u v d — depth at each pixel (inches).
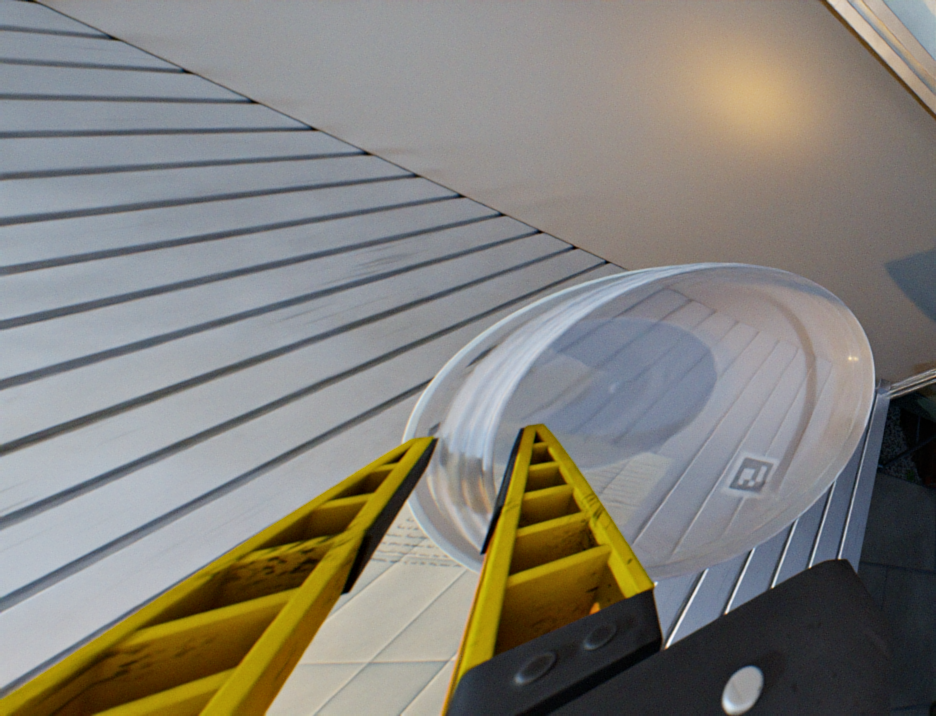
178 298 12.02
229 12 14.06
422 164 18.88
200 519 10.01
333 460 12.03
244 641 2.05
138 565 9.15
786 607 2.45
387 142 18.01
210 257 13.00
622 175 18.79
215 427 11.03
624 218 20.99
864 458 27.92
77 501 9.15
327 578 2.28
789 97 15.43
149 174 13.27
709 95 15.53
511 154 18.17
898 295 25.03
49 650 8.04
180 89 15.28
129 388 10.51
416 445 3.76
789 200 19.46
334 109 16.84
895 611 48.04
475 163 18.68
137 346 11.13
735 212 20.25
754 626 2.28
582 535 3.19
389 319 15.09
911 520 59.84
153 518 9.62
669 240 22.14
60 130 12.58
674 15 13.42
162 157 13.74
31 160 11.81
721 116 16.19
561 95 15.84
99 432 9.85
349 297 14.71
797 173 18.19
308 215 15.46
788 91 15.25
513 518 3.02
